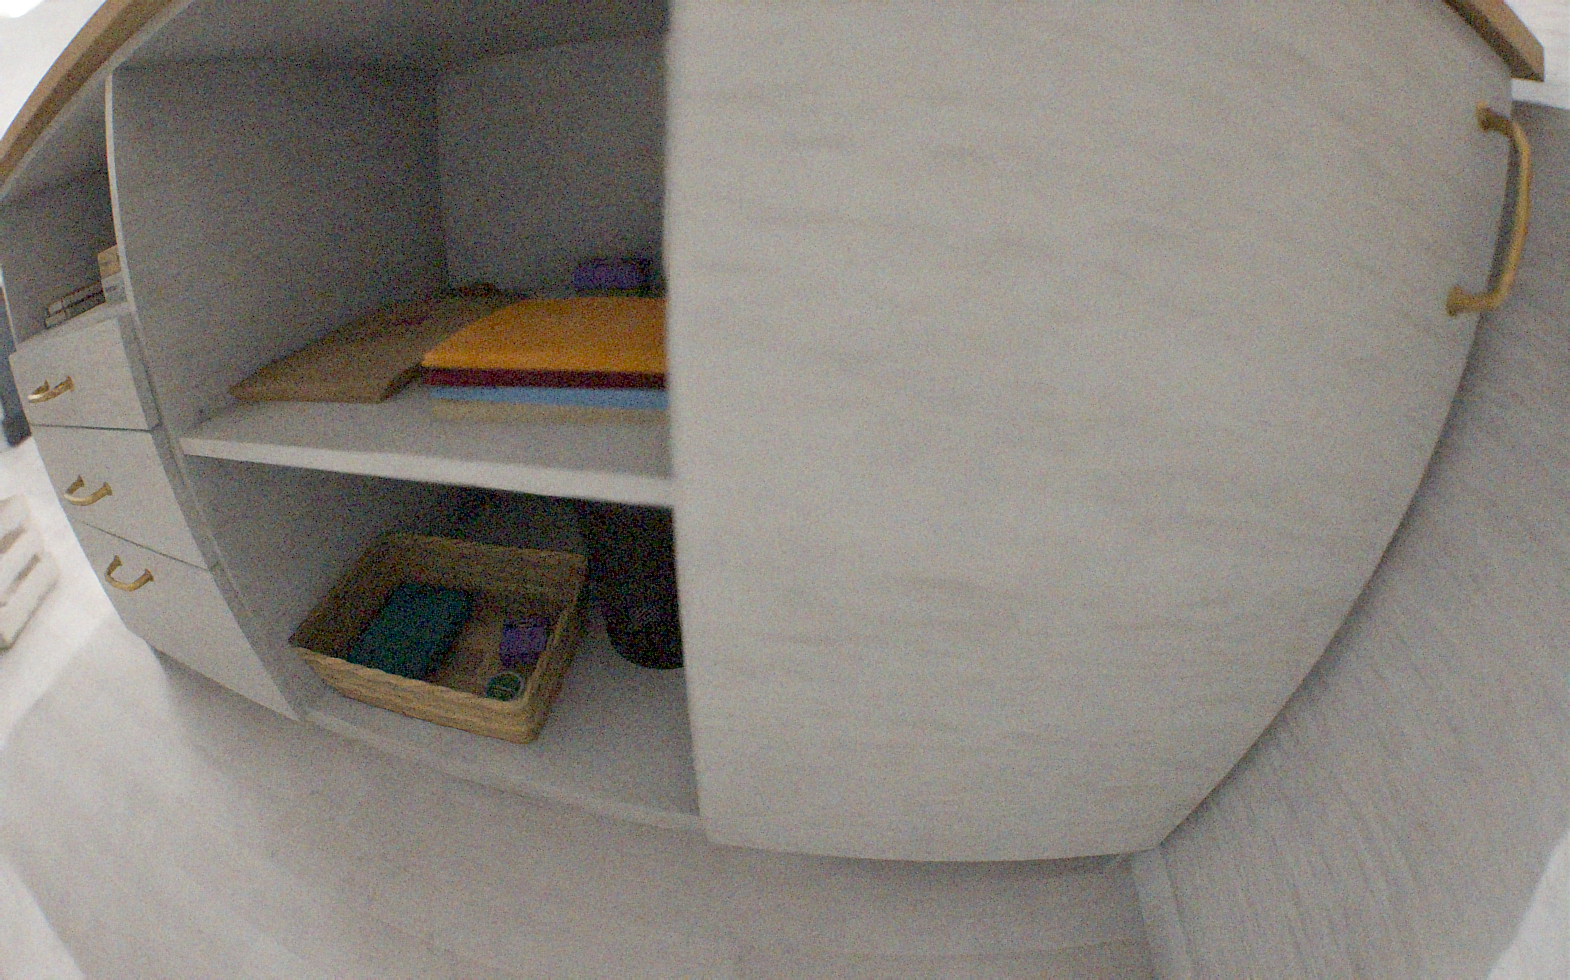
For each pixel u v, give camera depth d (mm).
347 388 414
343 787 591
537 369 378
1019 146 201
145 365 323
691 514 317
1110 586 314
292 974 359
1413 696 244
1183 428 256
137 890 336
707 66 197
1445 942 130
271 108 378
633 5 472
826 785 448
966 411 269
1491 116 100
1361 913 221
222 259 385
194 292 359
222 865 432
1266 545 285
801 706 394
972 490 291
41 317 361
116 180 225
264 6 224
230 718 626
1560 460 128
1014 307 239
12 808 279
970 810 456
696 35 190
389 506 749
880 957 499
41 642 576
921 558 316
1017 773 421
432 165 697
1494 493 188
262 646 509
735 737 423
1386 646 284
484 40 526
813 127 208
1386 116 141
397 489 765
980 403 265
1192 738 388
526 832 598
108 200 432
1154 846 496
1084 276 226
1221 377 238
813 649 362
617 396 380
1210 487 271
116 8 114
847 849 513
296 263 494
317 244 520
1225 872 408
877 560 320
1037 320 241
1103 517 290
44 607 655
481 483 354
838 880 581
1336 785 302
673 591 633
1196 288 219
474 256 794
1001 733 393
